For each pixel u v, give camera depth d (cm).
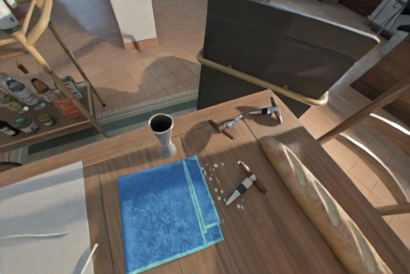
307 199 29.1
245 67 75.4
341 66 56.7
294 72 66.5
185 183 31.8
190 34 207.0
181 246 26.6
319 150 38.8
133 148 36.0
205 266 25.8
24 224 26.8
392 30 243.2
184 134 38.8
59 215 28.0
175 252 26.2
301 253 27.4
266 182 33.8
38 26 50.2
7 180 30.6
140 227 27.4
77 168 32.7
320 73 62.0
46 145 113.7
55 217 27.8
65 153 34.4
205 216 29.3
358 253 23.8
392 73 139.9
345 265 25.4
